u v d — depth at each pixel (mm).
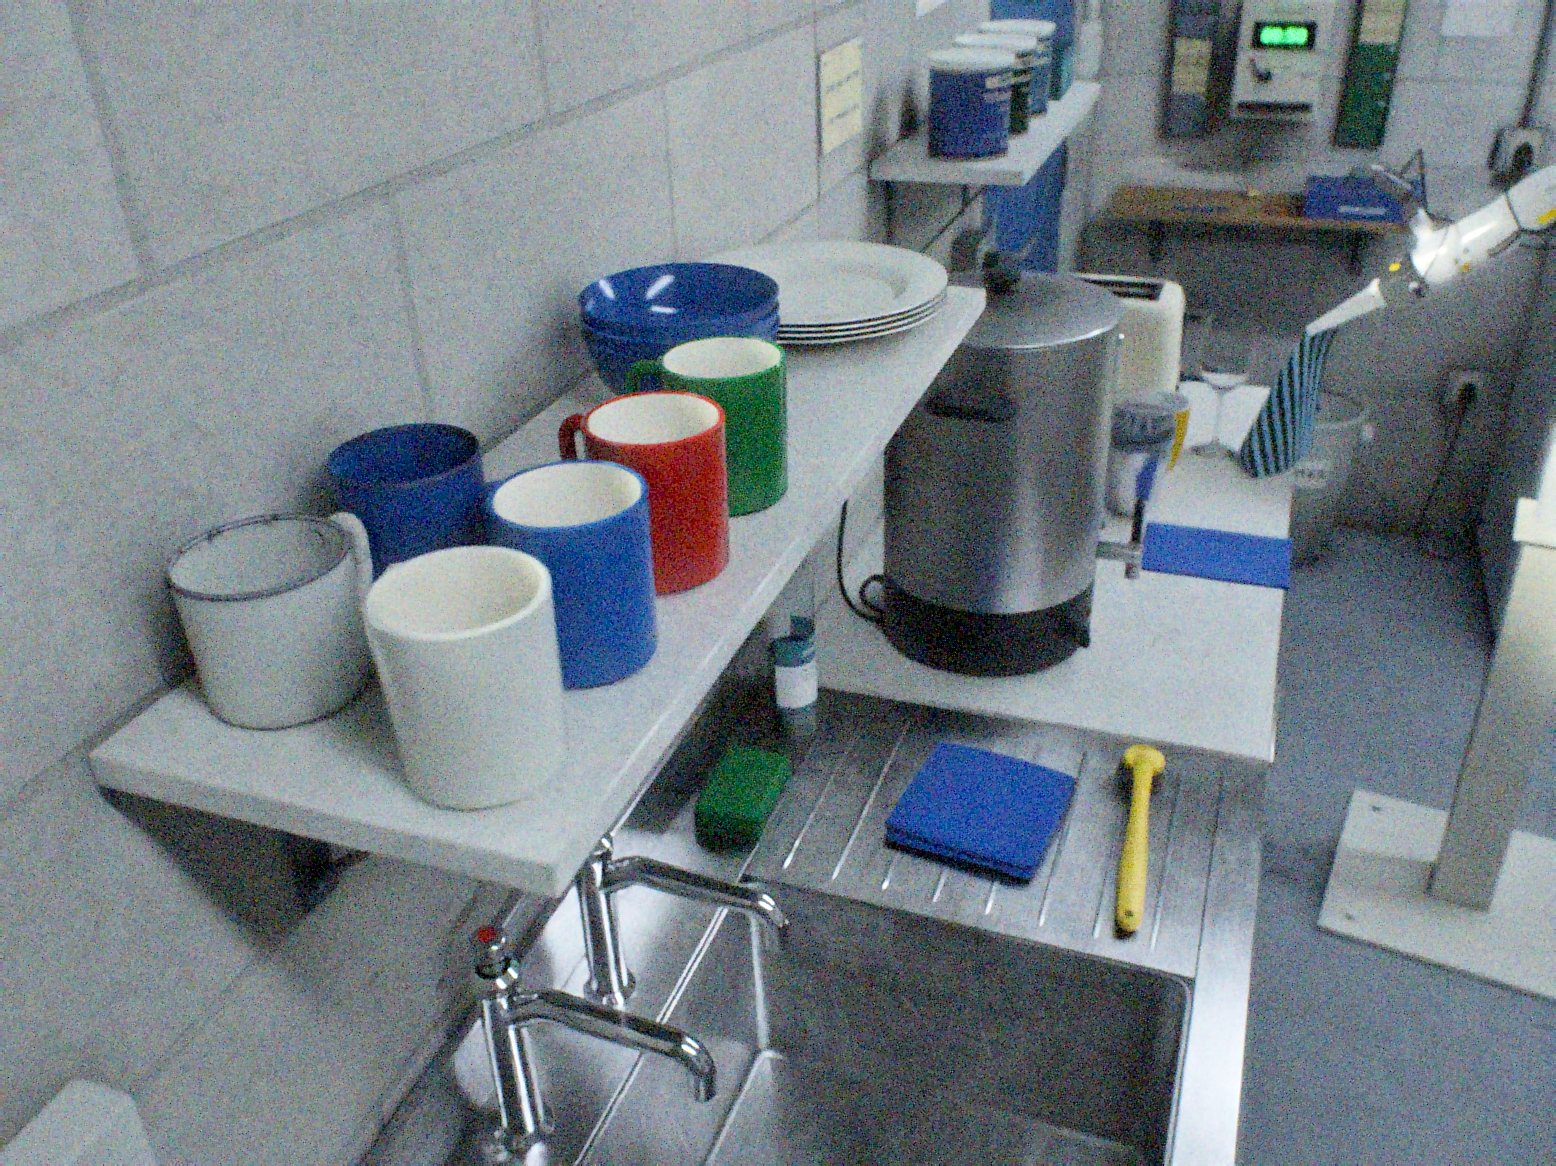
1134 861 1257
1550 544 2078
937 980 1260
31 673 620
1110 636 1645
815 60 1488
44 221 593
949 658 1566
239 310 712
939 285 1149
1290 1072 2158
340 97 763
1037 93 1925
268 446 748
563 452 804
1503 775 2305
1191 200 3385
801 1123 1304
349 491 733
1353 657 3199
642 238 1147
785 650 1418
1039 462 1429
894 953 1264
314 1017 865
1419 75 3195
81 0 594
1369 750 2883
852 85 1601
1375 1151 2026
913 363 1085
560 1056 1109
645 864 1073
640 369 866
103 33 607
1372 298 1894
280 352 746
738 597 765
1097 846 1311
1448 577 3512
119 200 629
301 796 619
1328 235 3434
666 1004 1155
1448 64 3164
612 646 677
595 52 1027
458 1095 1026
